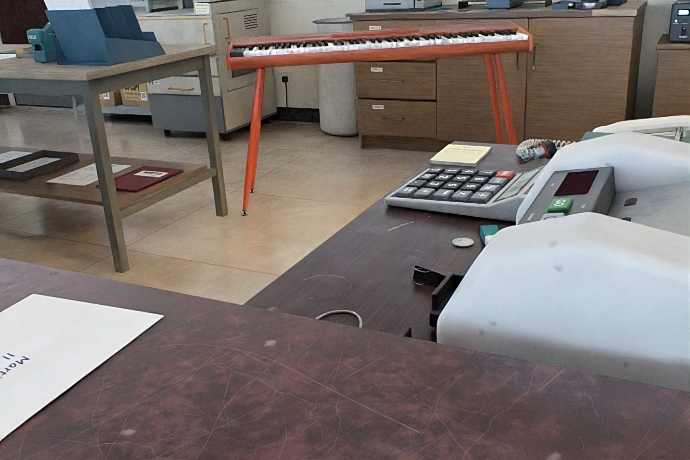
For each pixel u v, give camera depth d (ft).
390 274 2.441
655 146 1.825
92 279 1.652
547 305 1.298
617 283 1.224
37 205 11.476
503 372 1.195
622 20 10.891
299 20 15.592
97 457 1.042
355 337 1.333
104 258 9.182
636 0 12.379
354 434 1.060
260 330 1.378
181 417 1.124
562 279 1.267
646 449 0.994
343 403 1.136
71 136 16.274
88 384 1.229
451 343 1.421
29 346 1.363
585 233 1.265
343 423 1.087
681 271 1.178
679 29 11.151
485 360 1.233
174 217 10.557
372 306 2.224
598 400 1.107
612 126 3.536
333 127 14.752
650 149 1.803
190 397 1.175
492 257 1.323
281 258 8.869
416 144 13.385
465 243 2.647
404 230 2.827
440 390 1.156
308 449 1.033
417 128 13.049
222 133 15.041
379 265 2.518
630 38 10.928
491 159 3.728
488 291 1.342
